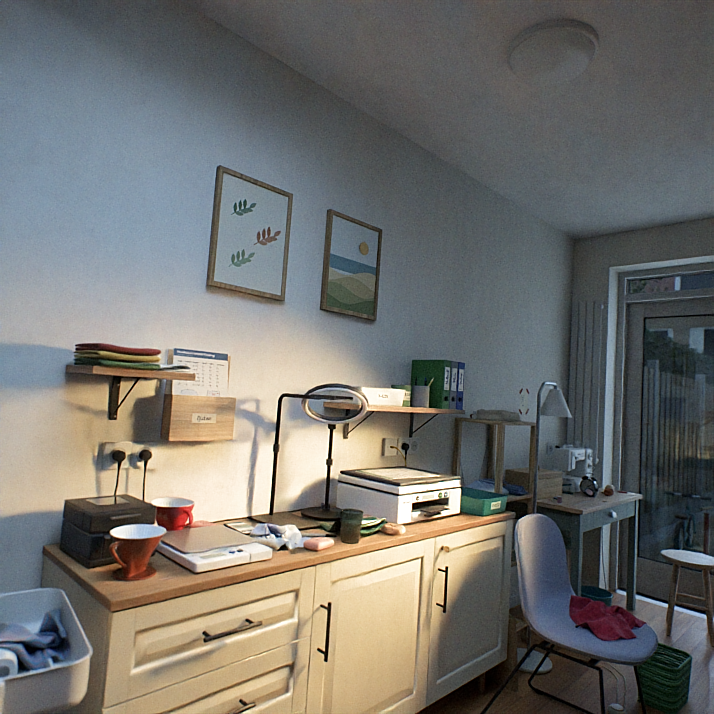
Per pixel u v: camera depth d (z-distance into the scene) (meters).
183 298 1.848
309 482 2.246
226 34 1.973
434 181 2.877
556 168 2.947
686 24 1.801
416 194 2.766
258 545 1.573
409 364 2.719
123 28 1.707
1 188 1.469
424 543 1.988
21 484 1.500
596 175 3.001
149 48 1.767
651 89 2.173
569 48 1.855
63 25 1.582
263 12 1.879
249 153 2.042
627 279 4.063
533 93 2.256
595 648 1.871
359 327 2.463
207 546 1.496
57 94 1.570
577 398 3.962
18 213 1.498
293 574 1.550
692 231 3.596
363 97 2.372
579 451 3.615
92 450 1.634
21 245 1.503
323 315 2.306
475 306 3.158
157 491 1.779
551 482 3.231
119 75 1.697
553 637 1.958
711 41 1.874
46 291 1.547
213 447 1.927
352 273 2.409
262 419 2.079
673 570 3.329
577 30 1.822
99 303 1.651
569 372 4.086
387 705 1.848
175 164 1.829
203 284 1.902
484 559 2.285
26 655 1.049
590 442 3.865
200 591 1.346
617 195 3.258
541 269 3.763
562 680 2.555
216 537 1.591
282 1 1.819
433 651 2.024
